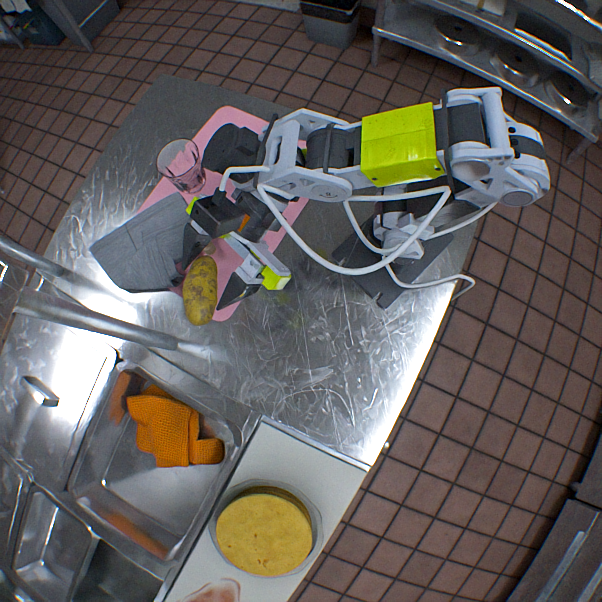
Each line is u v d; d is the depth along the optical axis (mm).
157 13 2041
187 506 685
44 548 672
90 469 654
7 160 1898
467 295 1523
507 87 1411
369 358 626
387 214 503
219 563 571
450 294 635
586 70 1074
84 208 727
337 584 1319
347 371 624
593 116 1334
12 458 628
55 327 669
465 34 1382
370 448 596
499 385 1439
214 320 658
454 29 1396
